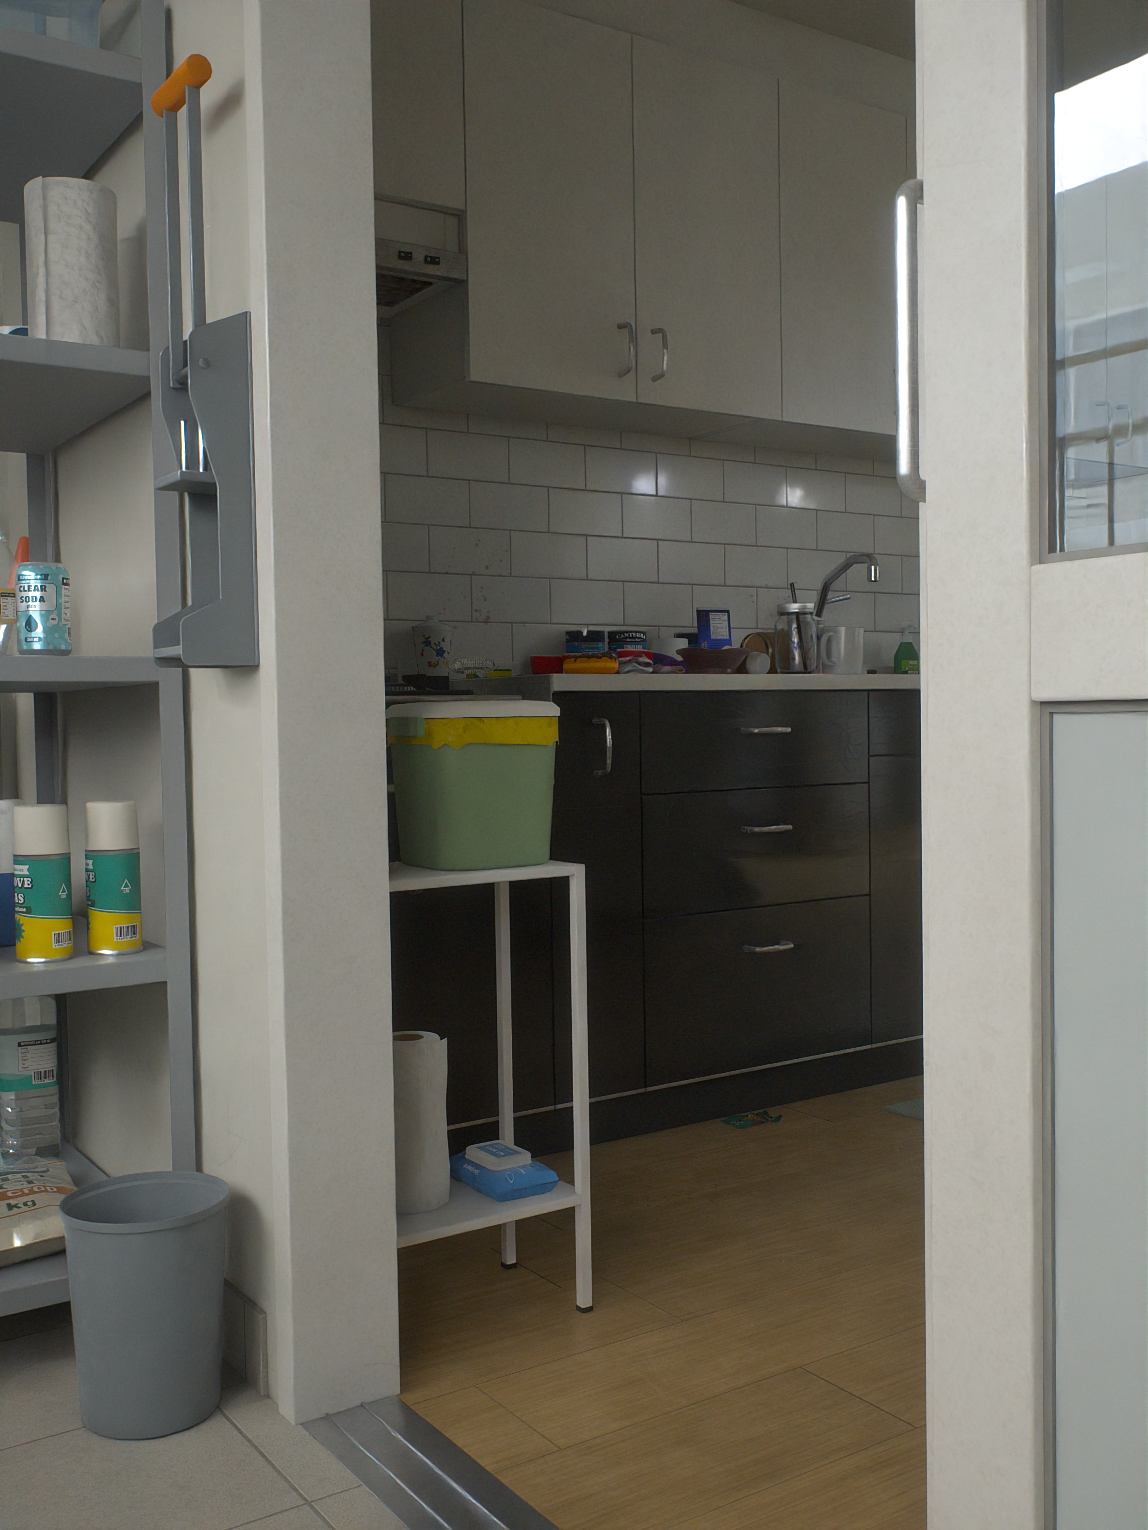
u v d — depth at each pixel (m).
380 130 2.658
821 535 3.709
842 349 3.299
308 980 1.667
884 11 3.185
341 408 1.674
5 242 2.586
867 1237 2.238
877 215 3.350
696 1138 2.775
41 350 1.773
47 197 1.847
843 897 3.006
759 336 3.164
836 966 2.988
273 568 1.633
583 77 2.899
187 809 1.912
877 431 3.365
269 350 1.625
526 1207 1.920
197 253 1.648
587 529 3.315
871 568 3.415
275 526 1.633
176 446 1.728
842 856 2.990
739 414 3.138
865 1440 1.616
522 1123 2.655
